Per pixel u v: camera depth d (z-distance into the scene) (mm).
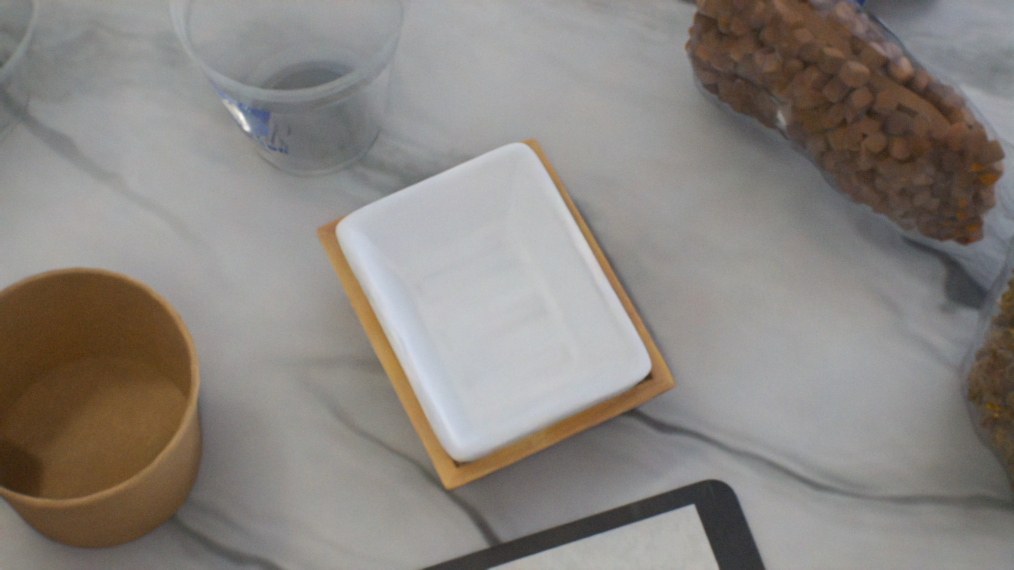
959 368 928
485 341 913
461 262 928
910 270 948
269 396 930
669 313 942
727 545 894
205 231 963
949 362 929
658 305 943
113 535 890
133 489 852
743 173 969
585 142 978
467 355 911
